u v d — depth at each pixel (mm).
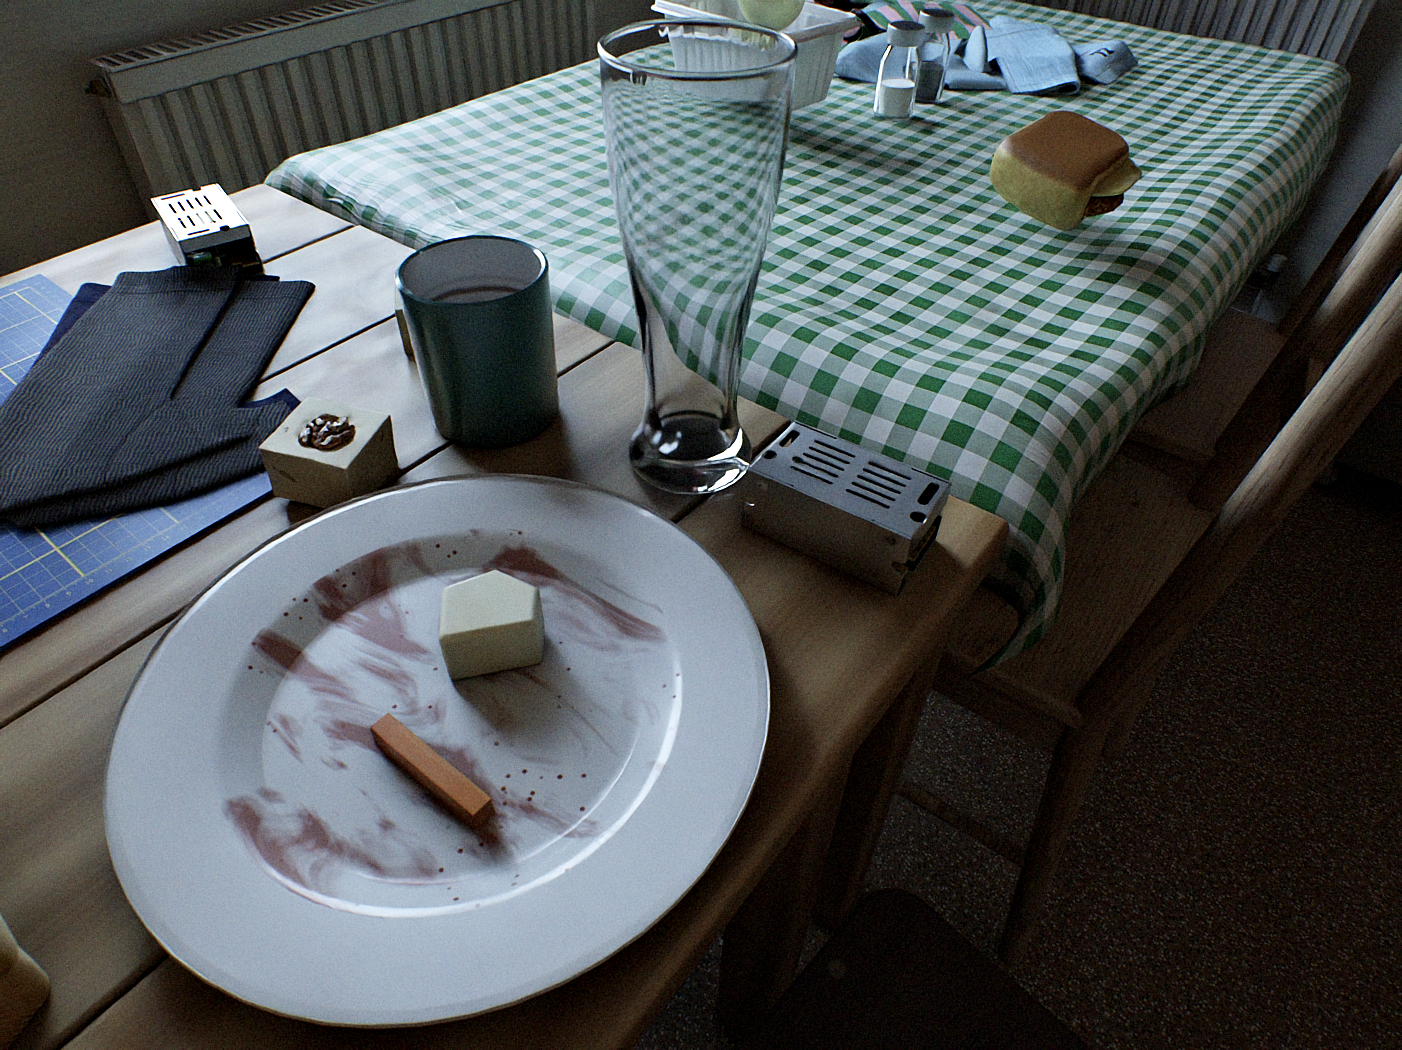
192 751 343
